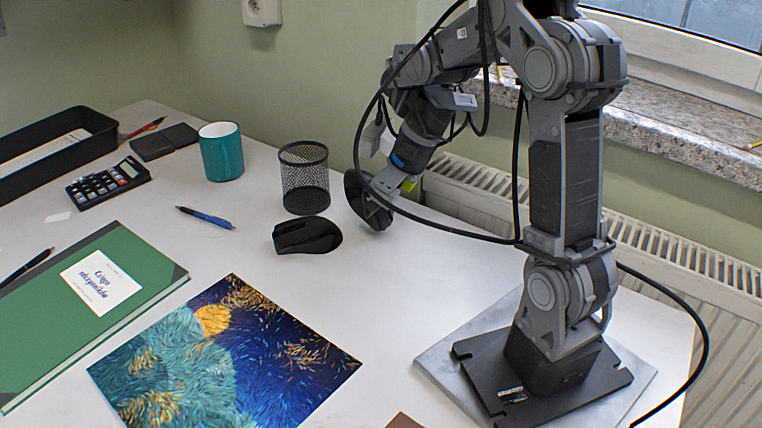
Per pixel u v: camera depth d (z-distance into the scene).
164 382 0.463
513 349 0.468
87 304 0.536
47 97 1.007
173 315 0.547
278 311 0.562
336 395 0.468
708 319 0.585
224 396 0.455
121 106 1.204
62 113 0.996
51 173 0.818
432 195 0.804
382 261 0.652
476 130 0.492
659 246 0.622
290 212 0.744
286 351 0.510
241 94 1.204
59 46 0.985
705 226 0.639
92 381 0.457
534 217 0.400
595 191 0.387
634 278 0.633
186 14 1.193
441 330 0.546
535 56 0.336
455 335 0.525
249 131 1.259
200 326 0.535
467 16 0.409
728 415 0.621
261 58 1.090
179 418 0.428
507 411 0.429
